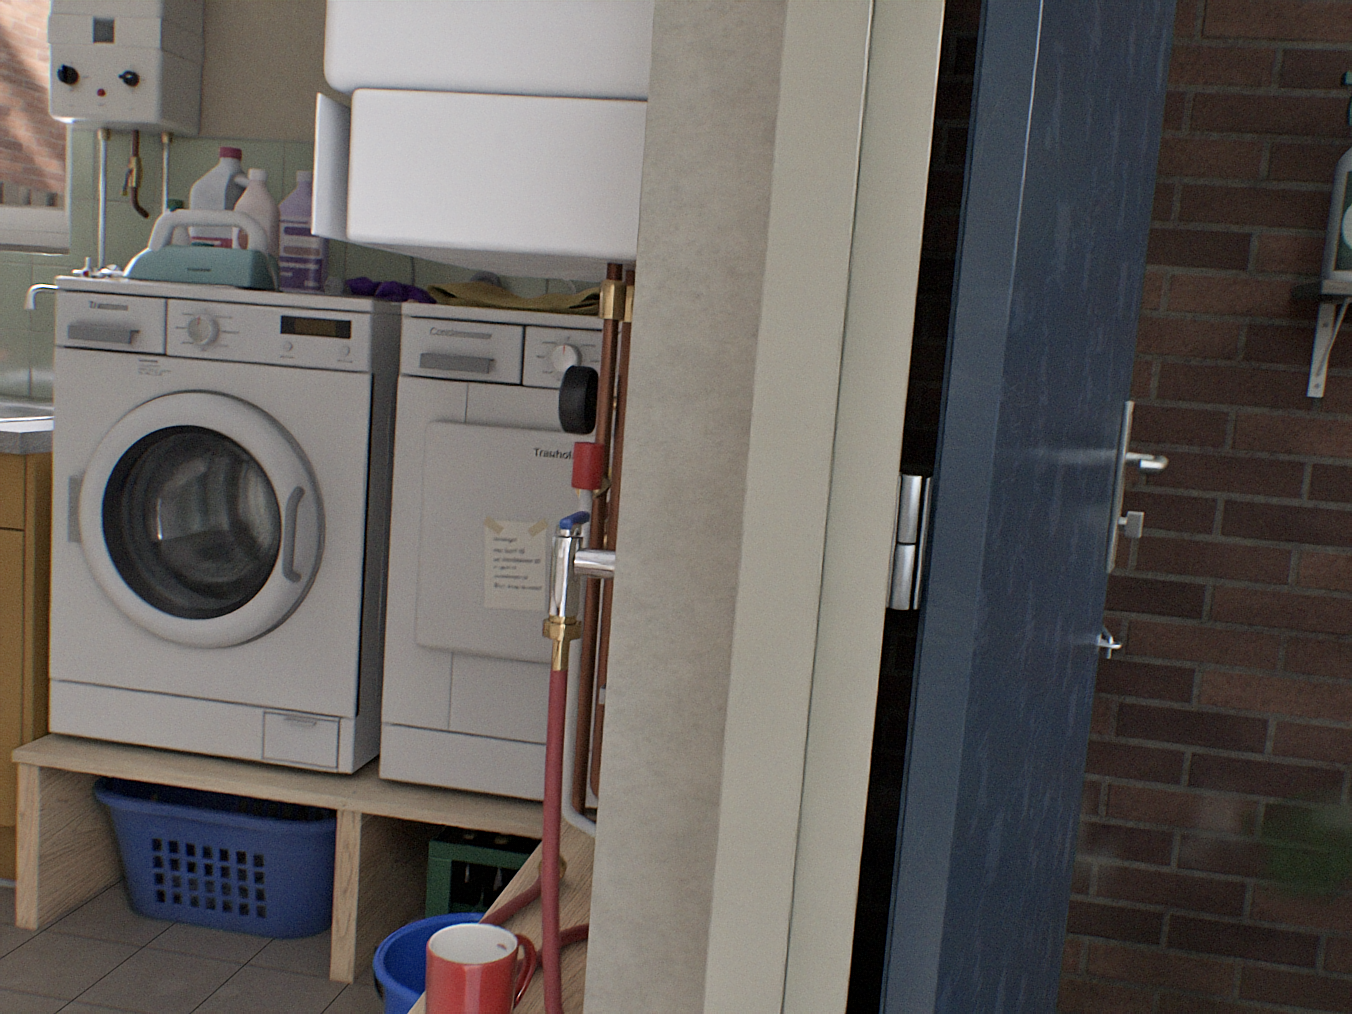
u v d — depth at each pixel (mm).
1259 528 1818
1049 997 1700
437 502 2128
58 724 2351
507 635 2132
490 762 2209
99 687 2328
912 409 1885
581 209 1080
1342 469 1790
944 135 1835
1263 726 1846
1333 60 1735
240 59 2781
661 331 918
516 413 2131
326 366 2177
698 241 906
